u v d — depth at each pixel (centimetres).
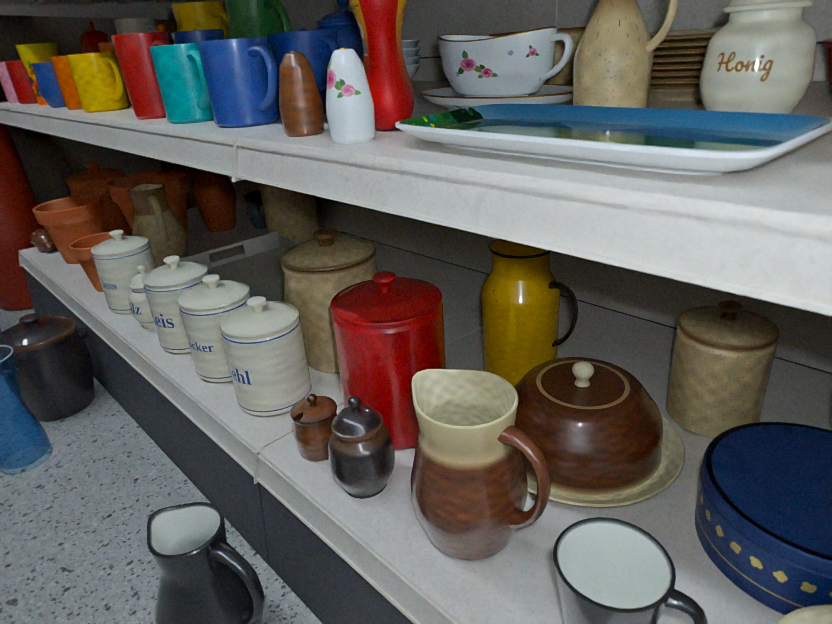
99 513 95.8
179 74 74.8
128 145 85.5
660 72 63.4
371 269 88.3
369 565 61.0
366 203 48.1
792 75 42.1
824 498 51.9
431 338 69.4
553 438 63.3
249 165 61.3
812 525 49.3
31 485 103.3
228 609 65.0
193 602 63.4
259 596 63.1
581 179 35.2
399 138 54.0
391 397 70.1
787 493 52.7
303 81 57.3
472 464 51.5
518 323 80.1
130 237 119.1
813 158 35.9
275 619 75.8
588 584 50.0
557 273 111.6
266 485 75.3
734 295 88.8
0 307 178.6
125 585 82.4
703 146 37.1
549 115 52.4
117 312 118.8
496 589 54.6
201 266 101.5
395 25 54.7
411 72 98.2
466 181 40.5
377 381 69.3
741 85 43.1
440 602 53.8
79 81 102.0
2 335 116.4
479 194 39.8
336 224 160.7
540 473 49.4
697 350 68.4
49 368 115.6
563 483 63.7
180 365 98.0
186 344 100.5
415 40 96.2
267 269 134.7
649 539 46.6
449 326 104.2
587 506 61.0
